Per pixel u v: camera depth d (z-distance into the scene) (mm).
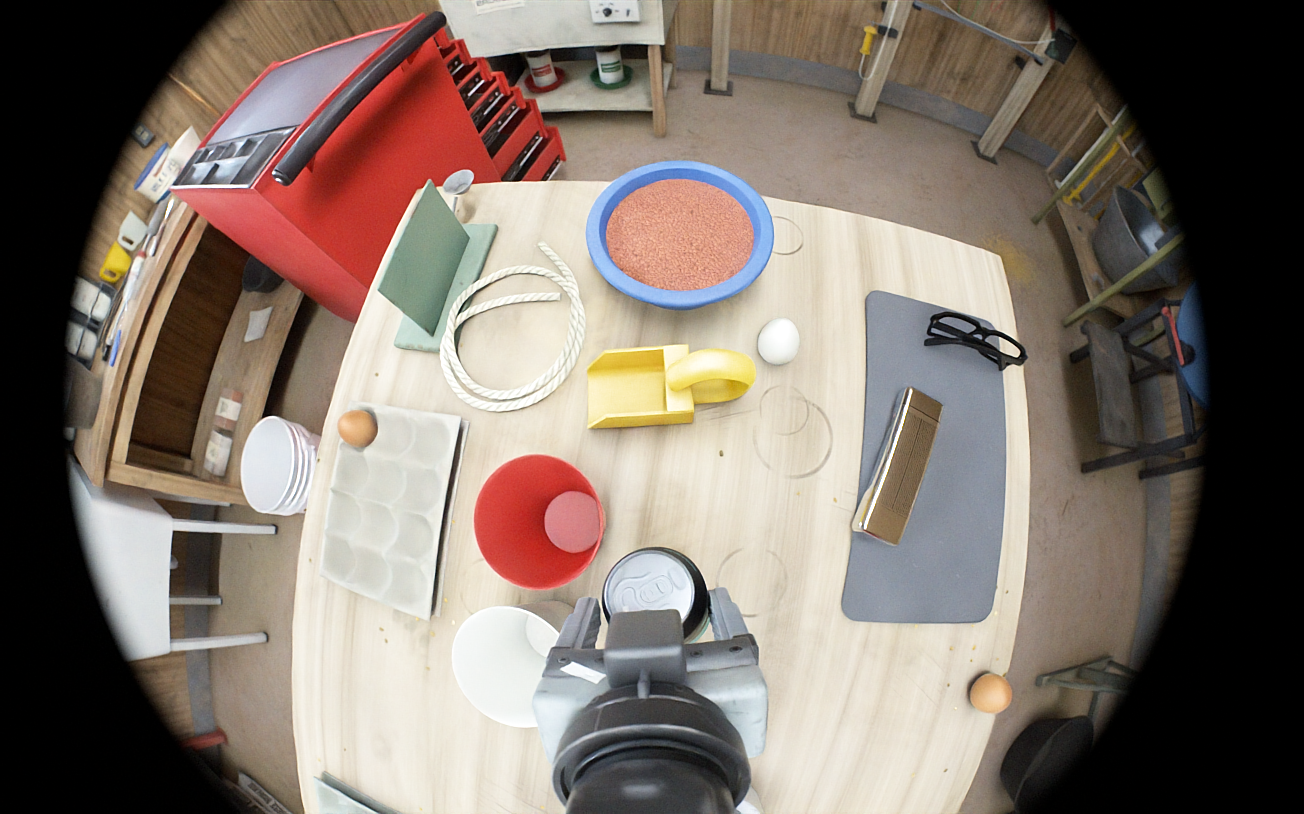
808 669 332
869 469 375
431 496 406
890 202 1437
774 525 375
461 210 517
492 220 504
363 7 1307
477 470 414
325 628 375
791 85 1687
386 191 676
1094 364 864
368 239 686
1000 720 845
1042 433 1121
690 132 1611
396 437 427
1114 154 1023
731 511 382
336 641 370
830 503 375
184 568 1100
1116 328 893
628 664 116
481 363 447
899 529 333
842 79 1587
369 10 1337
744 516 380
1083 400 1125
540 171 1232
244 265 1384
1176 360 588
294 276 927
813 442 393
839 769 292
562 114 1722
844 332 421
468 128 803
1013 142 1467
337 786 306
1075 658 842
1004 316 408
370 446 401
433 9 1415
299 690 351
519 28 1104
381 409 418
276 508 937
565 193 505
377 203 669
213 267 1205
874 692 315
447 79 667
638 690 102
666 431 409
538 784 315
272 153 425
